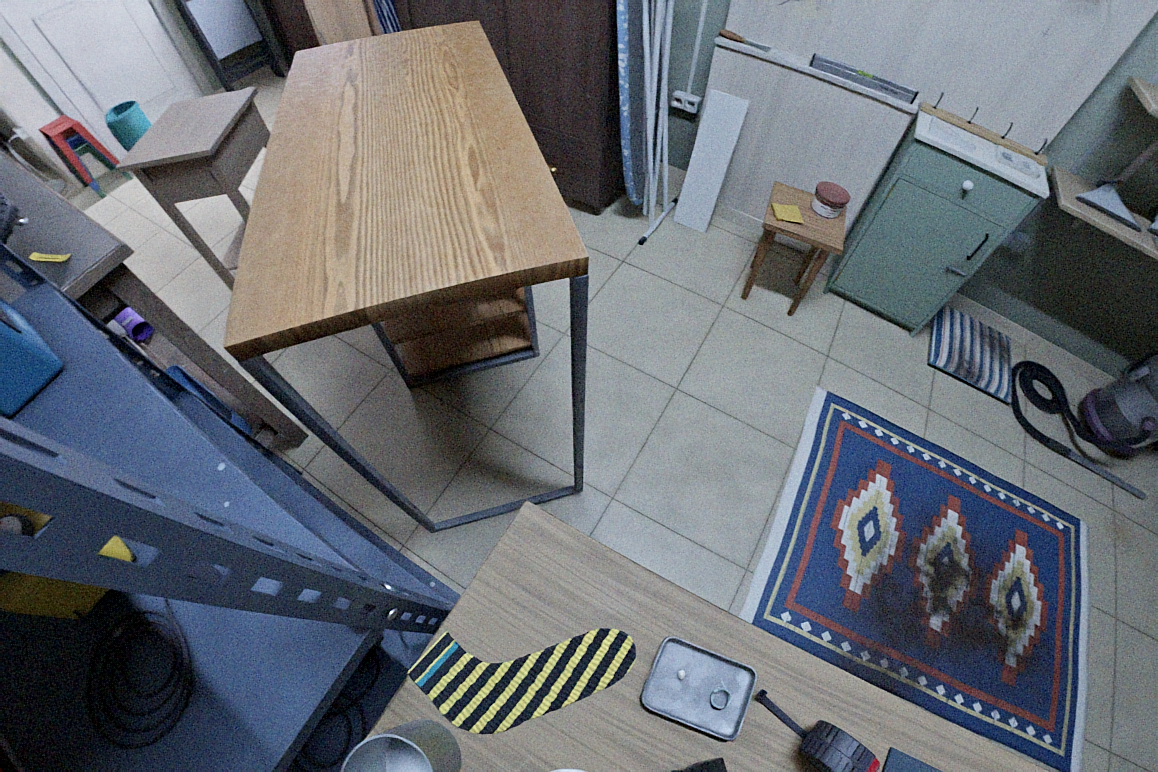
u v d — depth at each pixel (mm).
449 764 360
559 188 2034
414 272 572
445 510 1406
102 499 133
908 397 1697
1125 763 1042
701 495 1470
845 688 445
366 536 1205
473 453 1505
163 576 168
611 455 1525
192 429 485
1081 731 1093
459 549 1349
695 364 1719
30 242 722
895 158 1503
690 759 410
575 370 829
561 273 608
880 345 1820
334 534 819
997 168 1186
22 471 106
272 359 1652
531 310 1468
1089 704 1135
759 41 1509
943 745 413
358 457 862
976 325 1835
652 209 1972
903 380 1737
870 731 423
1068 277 1562
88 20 1881
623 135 1625
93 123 2157
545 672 445
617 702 437
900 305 1771
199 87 2592
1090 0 927
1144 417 1398
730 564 1363
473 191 660
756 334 1806
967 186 1262
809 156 1696
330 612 314
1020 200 1218
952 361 1732
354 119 776
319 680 370
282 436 1385
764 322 1840
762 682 449
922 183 1362
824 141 1616
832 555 1377
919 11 1180
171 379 914
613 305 1841
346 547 809
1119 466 1581
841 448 1566
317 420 708
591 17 1324
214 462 467
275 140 742
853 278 1804
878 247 1635
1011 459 1578
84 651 355
